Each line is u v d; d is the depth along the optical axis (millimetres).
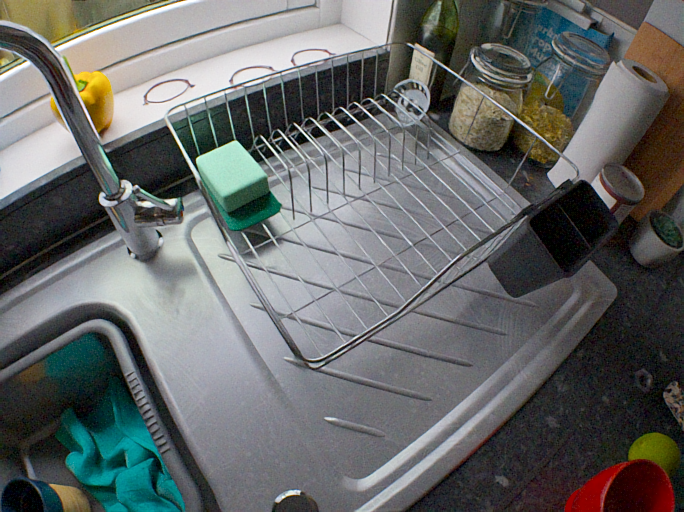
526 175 603
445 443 365
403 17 561
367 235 518
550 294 484
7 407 379
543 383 404
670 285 495
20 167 406
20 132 431
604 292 476
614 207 460
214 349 407
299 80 522
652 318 459
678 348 434
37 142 435
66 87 263
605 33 492
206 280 455
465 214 513
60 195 417
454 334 444
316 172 579
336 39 618
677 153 462
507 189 573
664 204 511
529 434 369
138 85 514
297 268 481
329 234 515
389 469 350
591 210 411
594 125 478
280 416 372
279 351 419
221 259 480
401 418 385
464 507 325
